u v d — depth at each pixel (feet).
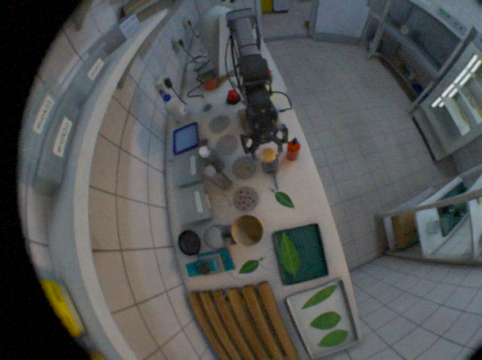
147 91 1.639
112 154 0.988
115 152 1.034
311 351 1.228
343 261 1.635
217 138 2.091
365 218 4.610
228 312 1.320
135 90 1.360
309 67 6.569
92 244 0.291
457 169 5.032
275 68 3.049
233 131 2.120
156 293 1.007
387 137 5.479
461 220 2.682
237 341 1.185
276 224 1.772
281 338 1.218
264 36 7.602
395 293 2.031
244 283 1.564
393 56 6.151
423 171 5.074
